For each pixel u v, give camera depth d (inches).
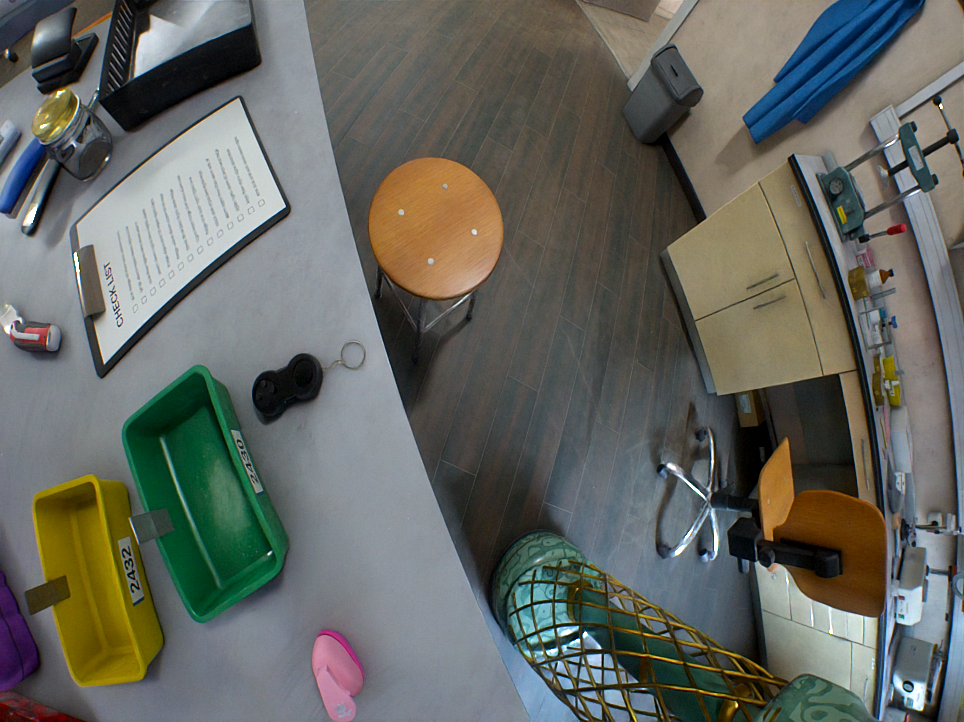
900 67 20.82
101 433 8.39
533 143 58.22
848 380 31.48
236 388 11.00
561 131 61.32
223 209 11.65
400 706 10.56
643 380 55.99
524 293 51.48
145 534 6.75
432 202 27.24
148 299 9.92
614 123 67.75
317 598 10.58
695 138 63.23
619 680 18.74
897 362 34.25
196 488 9.63
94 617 6.53
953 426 24.10
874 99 26.59
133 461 7.56
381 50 52.27
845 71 26.85
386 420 12.74
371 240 24.92
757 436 65.60
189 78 10.94
